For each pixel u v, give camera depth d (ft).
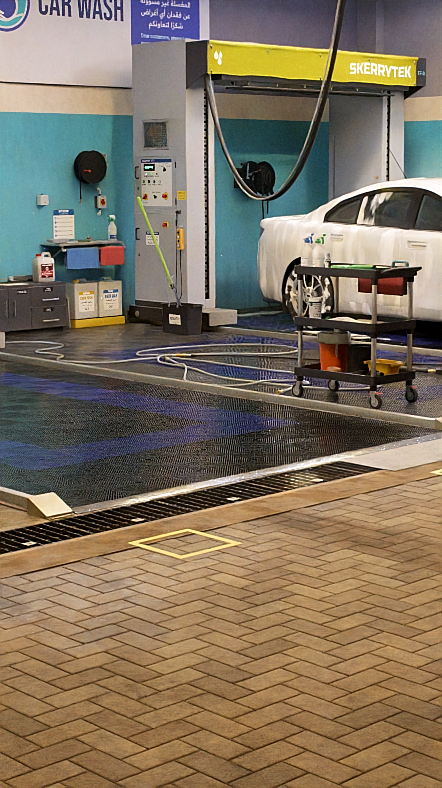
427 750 12.209
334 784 11.539
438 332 43.990
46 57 44.819
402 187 42.500
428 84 53.156
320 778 11.655
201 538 19.422
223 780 11.633
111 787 11.503
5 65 43.797
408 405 30.120
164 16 47.952
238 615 16.008
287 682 13.879
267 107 51.973
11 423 28.272
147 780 11.632
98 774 11.775
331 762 11.975
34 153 45.091
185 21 48.617
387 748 12.259
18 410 29.749
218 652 14.765
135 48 45.531
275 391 32.164
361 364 30.762
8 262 44.870
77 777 11.697
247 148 51.506
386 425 27.743
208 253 45.498
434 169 53.401
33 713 13.102
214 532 19.745
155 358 38.009
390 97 50.704
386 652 14.730
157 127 45.498
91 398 31.311
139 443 26.029
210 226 45.356
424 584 17.175
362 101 51.109
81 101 46.137
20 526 20.123
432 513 20.778
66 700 13.433
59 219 46.043
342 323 29.877
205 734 12.594
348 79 47.605
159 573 17.713
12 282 44.469
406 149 54.278
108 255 46.050
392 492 22.168
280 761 12.029
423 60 50.203
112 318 46.739
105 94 46.780
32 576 17.608
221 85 48.055
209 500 21.810
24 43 44.188
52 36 44.887
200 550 18.793
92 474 23.335
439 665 14.331
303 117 53.329
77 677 14.047
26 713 13.103
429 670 14.190
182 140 44.370
